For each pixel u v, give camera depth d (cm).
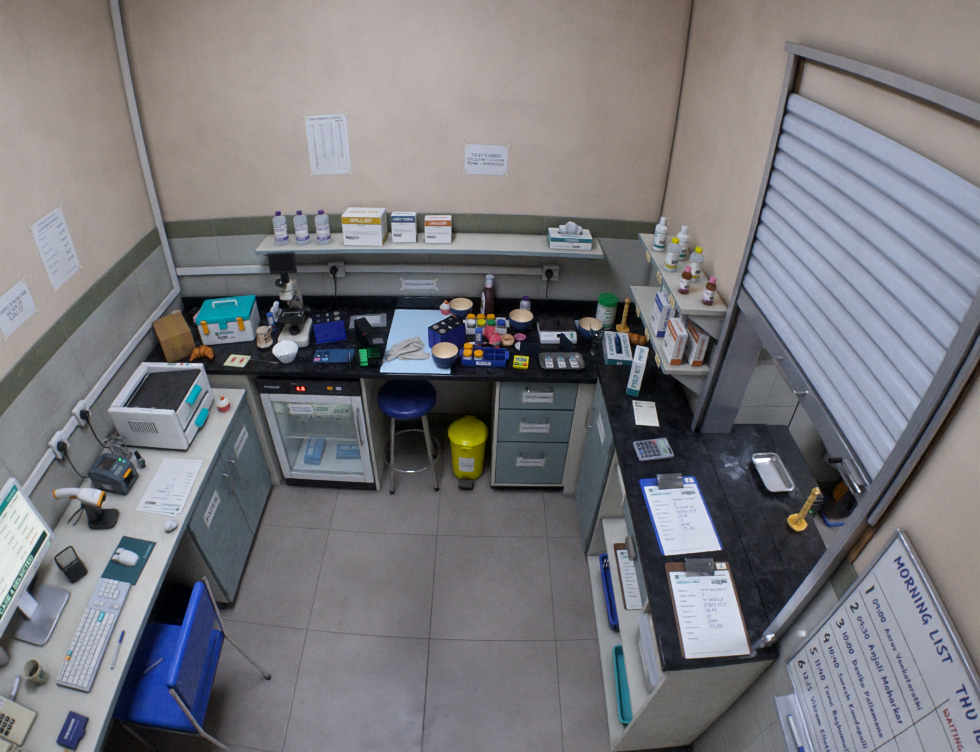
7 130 152.6
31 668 137.5
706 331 197.4
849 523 110.8
